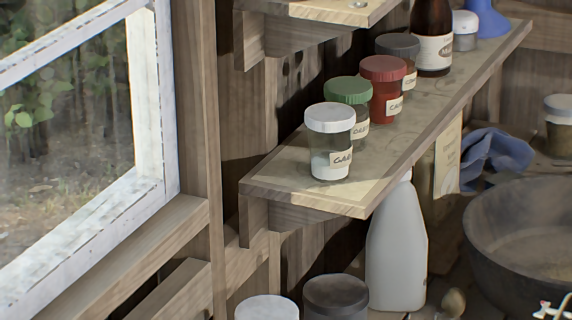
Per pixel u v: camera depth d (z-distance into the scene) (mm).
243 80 1927
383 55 2038
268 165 1922
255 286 2078
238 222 1957
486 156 2749
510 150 2722
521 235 2436
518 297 2158
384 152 1957
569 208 2440
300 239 2387
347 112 1845
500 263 2151
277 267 2078
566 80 2907
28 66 1455
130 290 1655
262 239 2005
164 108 1742
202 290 1846
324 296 2046
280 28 1816
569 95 2739
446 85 2183
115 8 1597
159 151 1763
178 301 1784
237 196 2020
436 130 2034
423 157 2442
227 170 2008
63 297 1586
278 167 1916
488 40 2366
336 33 1781
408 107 2104
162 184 1776
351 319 2033
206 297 1862
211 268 1862
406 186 2155
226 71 1934
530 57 2922
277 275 2084
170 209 1784
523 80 2952
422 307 2228
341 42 2393
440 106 2106
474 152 2675
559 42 2783
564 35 2771
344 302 2030
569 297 1908
